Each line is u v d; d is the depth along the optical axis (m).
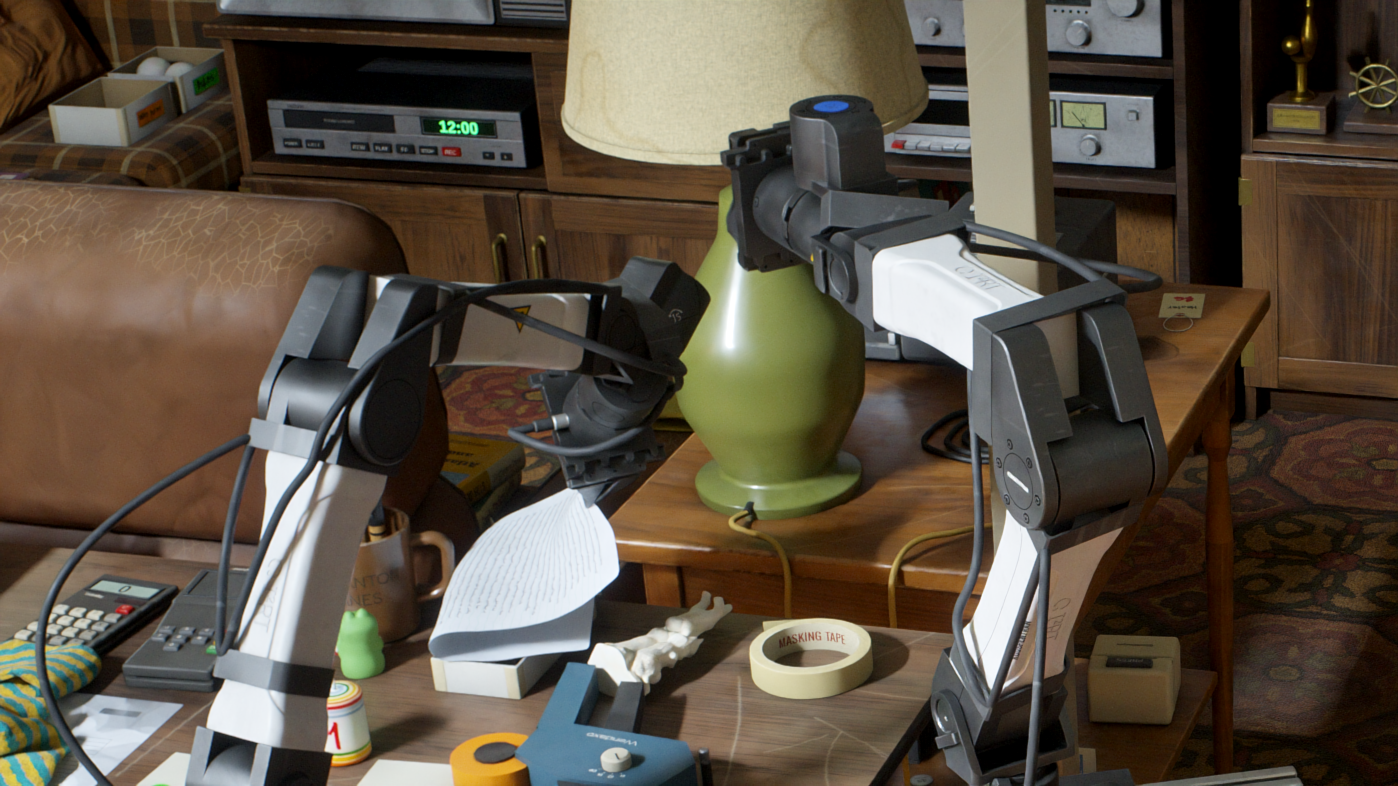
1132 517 1.955
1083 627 4.181
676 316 2.309
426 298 2.022
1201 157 4.523
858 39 2.575
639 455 2.394
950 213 2.071
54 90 4.898
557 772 2.291
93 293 2.662
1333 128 4.618
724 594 2.823
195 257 2.654
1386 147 4.536
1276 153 4.742
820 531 2.781
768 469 2.795
